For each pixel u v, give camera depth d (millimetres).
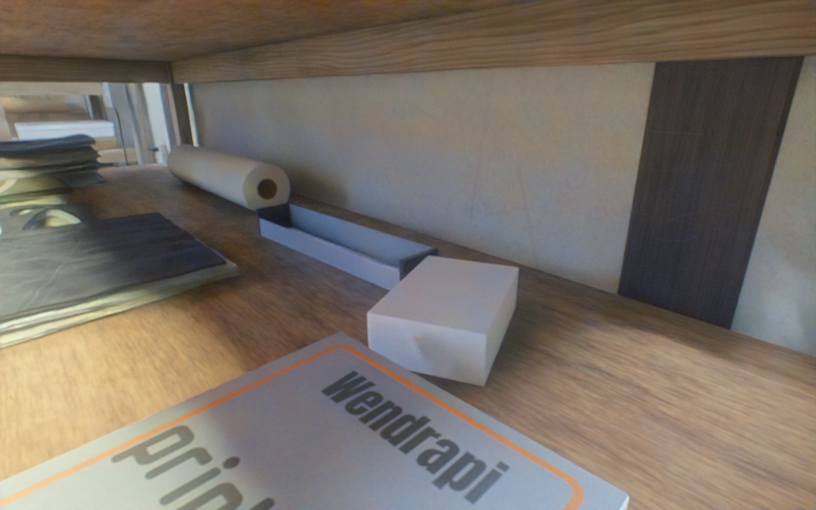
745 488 273
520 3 524
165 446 227
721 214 465
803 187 416
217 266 564
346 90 893
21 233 647
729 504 262
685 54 414
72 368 389
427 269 478
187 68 1365
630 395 358
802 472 284
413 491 202
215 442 230
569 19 485
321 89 956
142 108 2062
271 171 878
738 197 450
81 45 978
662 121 485
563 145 582
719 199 463
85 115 2755
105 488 202
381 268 549
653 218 516
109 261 545
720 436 314
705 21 397
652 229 519
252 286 558
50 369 388
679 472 284
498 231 694
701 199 475
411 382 279
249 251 681
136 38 856
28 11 570
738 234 458
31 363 396
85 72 1331
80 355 409
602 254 578
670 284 519
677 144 479
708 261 484
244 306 505
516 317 483
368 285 562
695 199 479
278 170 888
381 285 558
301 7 551
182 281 520
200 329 455
